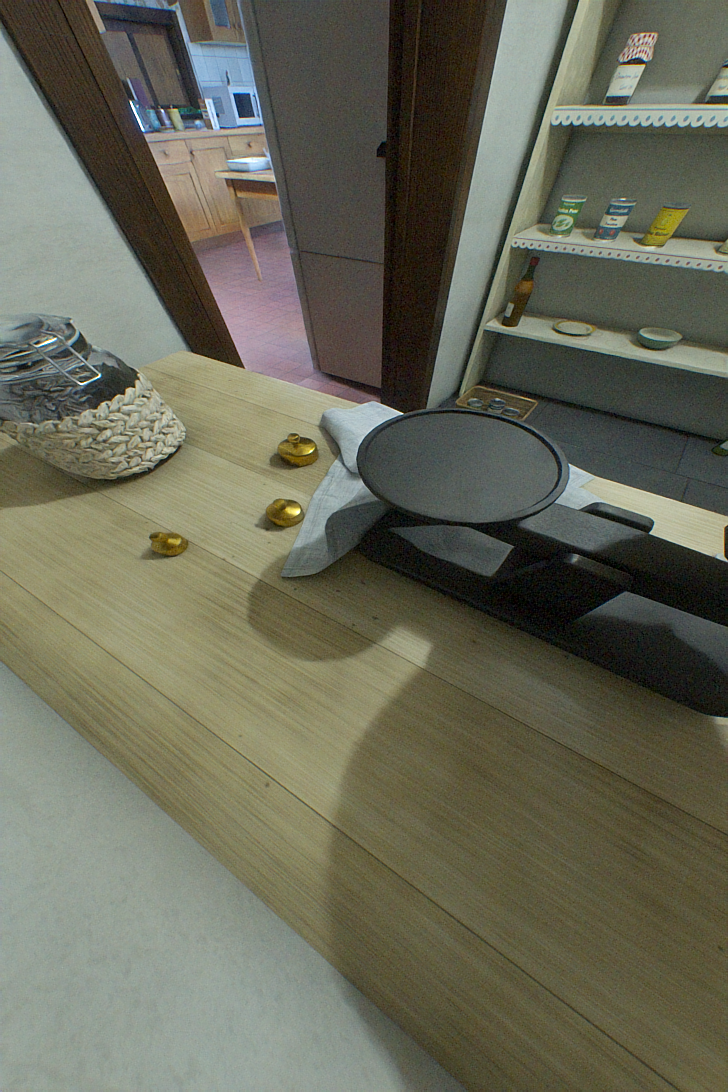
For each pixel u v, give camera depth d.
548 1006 0.134
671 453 1.531
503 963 0.141
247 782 0.179
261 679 0.210
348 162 1.057
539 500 0.148
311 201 1.204
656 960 0.141
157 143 2.836
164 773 0.182
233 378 0.437
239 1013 0.107
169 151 2.922
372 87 0.895
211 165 3.204
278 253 3.554
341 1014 0.124
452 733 0.192
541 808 0.171
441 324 1.222
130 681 0.210
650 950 0.142
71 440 0.258
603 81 0.942
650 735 0.190
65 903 0.110
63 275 0.399
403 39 0.687
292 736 0.191
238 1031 0.103
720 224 1.053
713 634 0.203
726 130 0.907
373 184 1.074
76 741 0.186
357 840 0.164
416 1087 0.115
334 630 0.229
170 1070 0.087
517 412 1.562
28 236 0.361
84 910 0.111
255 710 0.200
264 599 0.244
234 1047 0.099
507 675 0.210
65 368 0.232
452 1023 0.132
